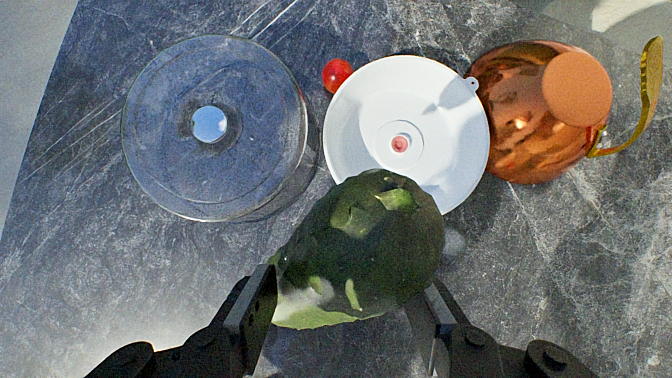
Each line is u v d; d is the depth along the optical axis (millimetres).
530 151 377
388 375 434
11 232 426
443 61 444
